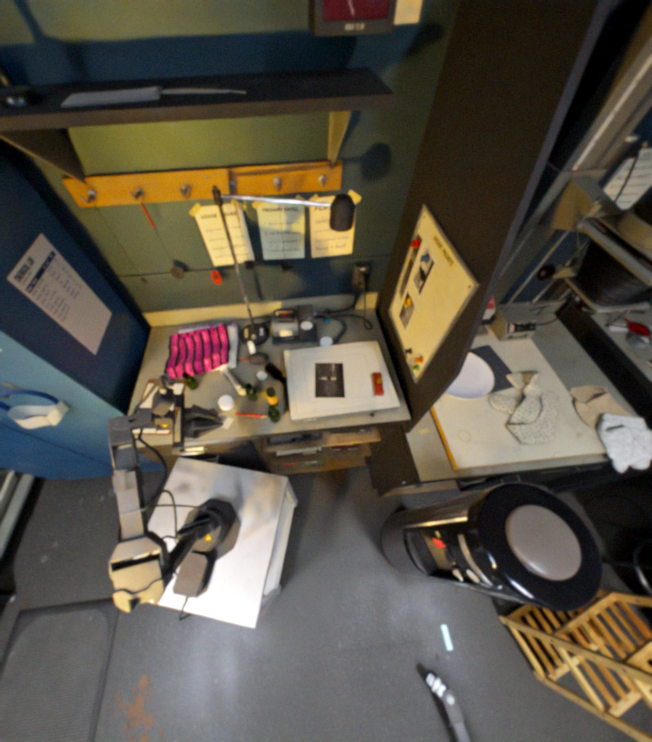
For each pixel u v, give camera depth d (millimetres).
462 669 1253
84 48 550
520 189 450
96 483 1729
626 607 1086
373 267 1068
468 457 972
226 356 1036
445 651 1286
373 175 795
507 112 461
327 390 964
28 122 477
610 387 1152
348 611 1371
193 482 1014
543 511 641
